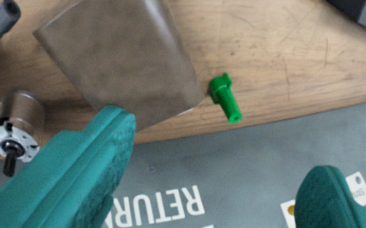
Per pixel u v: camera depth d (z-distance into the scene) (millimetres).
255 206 154
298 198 85
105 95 99
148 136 183
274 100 190
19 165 158
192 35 128
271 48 148
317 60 167
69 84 130
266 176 171
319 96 205
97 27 76
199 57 141
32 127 114
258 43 143
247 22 129
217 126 196
